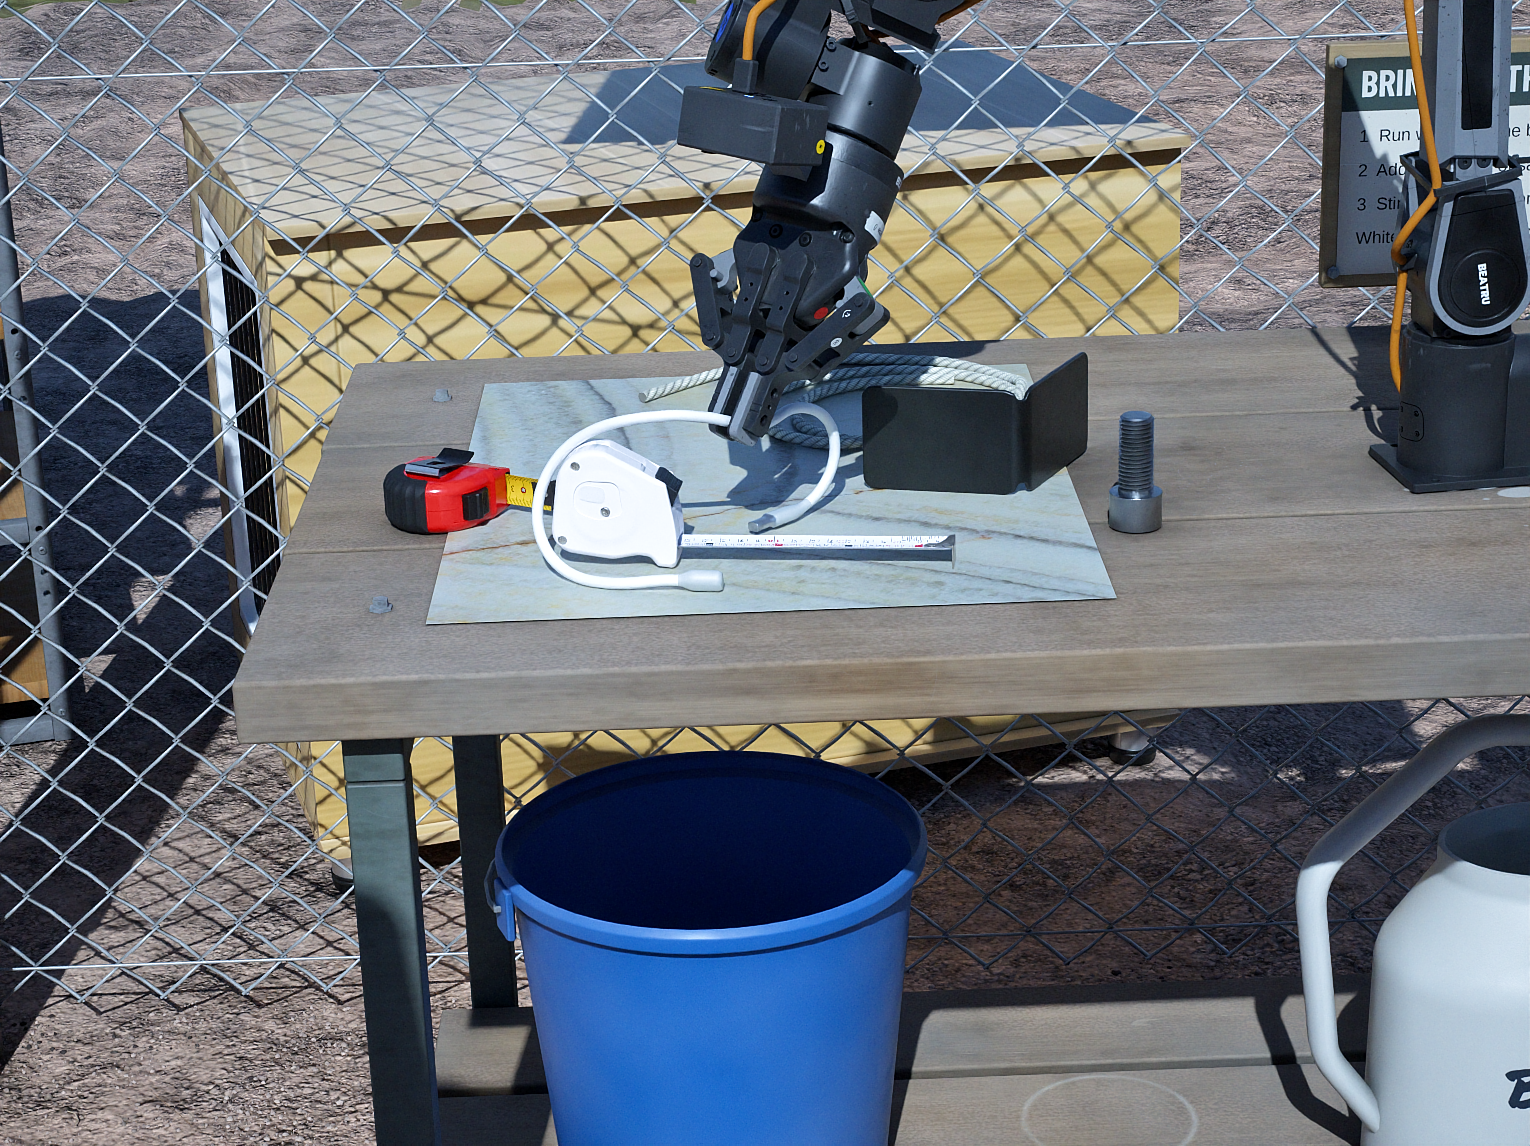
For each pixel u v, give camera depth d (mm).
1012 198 2821
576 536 1610
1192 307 2377
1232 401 1884
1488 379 1688
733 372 1615
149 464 4181
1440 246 1648
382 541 1677
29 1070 2532
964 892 2800
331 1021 2598
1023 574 1586
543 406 1919
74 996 2573
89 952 2741
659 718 1489
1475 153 1649
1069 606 1542
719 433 1613
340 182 2751
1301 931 1810
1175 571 1587
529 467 1795
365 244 2638
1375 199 2005
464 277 2676
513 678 1480
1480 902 1788
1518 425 1709
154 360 2379
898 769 3080
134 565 2439
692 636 1518
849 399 1911
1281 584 1563
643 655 1495
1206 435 1817
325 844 2802
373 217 2610
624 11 2286
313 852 2933
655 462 1797
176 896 2848
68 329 4913
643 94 3125
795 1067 1754
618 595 1576
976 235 2821
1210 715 2507
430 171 2785
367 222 2610
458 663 1493
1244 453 1780
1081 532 1648
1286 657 1485
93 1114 2458
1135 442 1634
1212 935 2699
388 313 2665
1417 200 1712
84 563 3785
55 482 4115
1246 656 1484
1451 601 1531
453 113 3058
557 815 1893
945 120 2938
